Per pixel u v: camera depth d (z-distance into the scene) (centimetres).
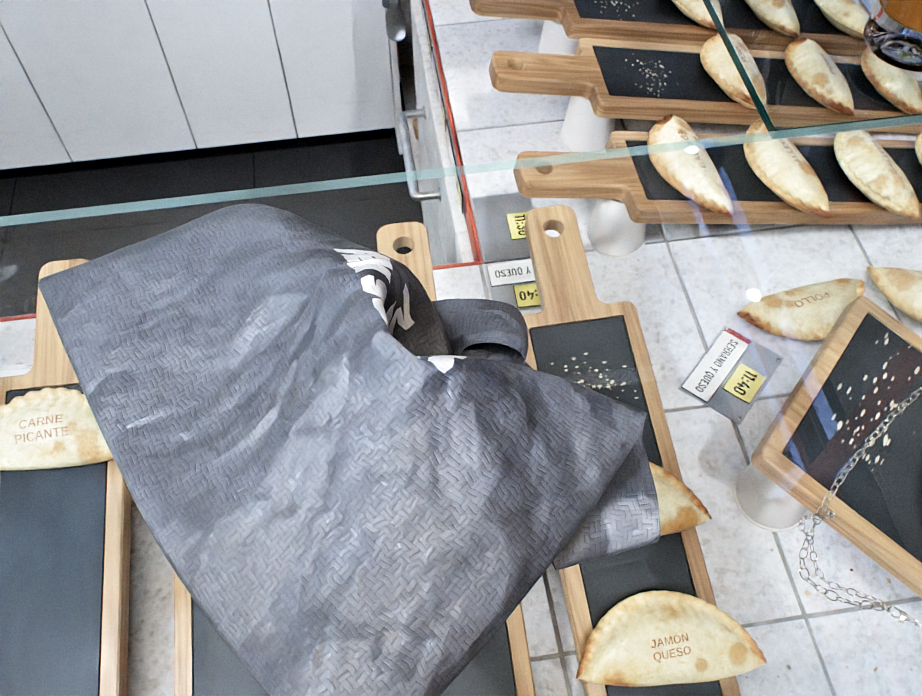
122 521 66.5
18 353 83.8
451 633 35.7
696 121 93.0
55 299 47.1
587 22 97.1
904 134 100.3
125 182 218.7
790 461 66.1
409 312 45.4
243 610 37.1
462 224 99.2
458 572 36.1
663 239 91.6
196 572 38.6
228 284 45.7
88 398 44.3
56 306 47.0
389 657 34.9
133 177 219.6
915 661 67.5
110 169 221.2
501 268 89.1
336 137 224.2
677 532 67.3
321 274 42.7
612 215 86.3
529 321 74.1
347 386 37.8
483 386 38.0
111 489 67.4
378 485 36.6
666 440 70.2
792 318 82.7
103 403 43.8
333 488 37.1
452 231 102.1
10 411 67.8
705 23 99.1
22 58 184.4
